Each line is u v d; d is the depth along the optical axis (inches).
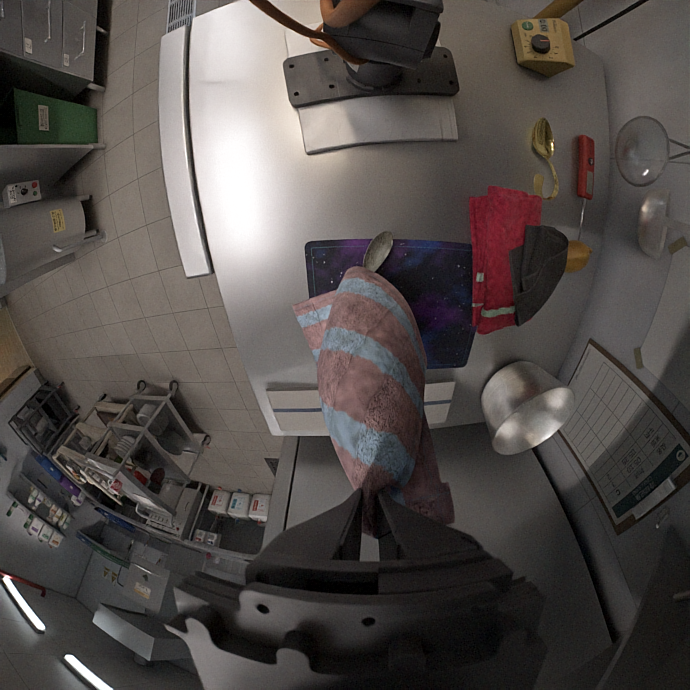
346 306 8.20
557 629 5.09
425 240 11.12
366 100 7.28
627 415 9.08
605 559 7.12
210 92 6.59
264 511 98.62
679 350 5.28
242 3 3.38
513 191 9.06
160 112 6.71
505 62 5.28
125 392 69.64
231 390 66.90
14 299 42.76
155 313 52.60
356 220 10.74
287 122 8.03
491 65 5.60
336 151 8.92
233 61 5.74
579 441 13.46
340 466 19.89
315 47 5.58
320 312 13.13
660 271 6.13
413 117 7.65
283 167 9.24
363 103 7.37
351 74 5.98
